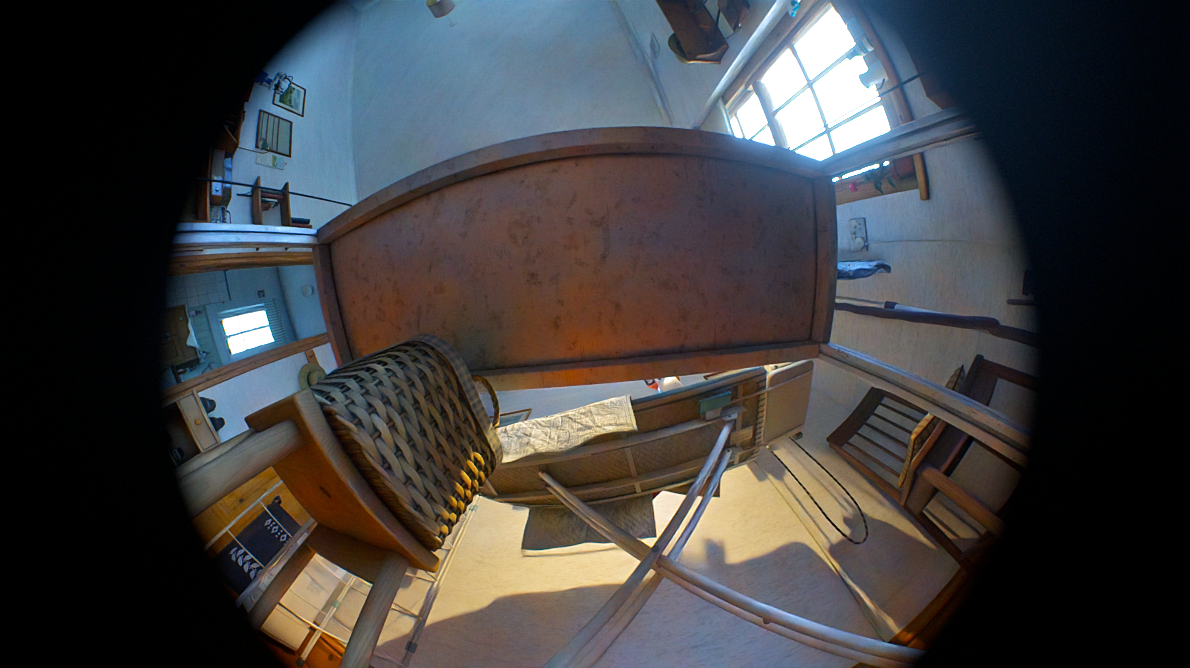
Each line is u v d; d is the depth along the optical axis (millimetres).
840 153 224
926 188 223
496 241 373
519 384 420
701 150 302
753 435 629
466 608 469
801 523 503
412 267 378
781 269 390
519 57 1299
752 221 362
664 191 349
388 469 175
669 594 466
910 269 395
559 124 1643
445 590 527
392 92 1242
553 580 579
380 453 175
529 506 701
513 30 1124
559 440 476
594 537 596
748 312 420
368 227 340
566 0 959
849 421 649
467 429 317
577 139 287
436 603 470
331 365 1414
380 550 176
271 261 795
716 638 307
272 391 799
